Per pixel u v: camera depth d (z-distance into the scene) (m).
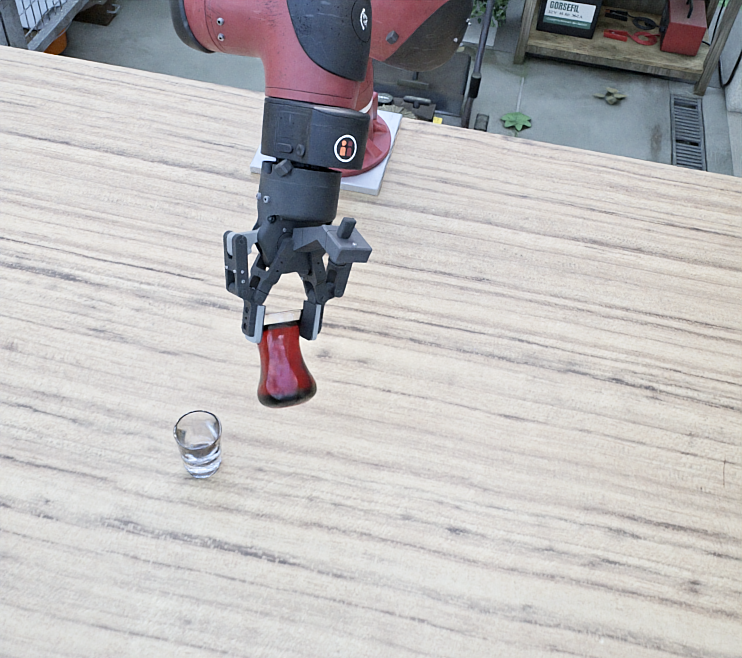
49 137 1.421
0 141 1.405
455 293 1.250
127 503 0.993
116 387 1.099
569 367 1.173
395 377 1.141
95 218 1.301
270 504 1.004
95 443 1.042
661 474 1.069
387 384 1.132
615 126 2.951
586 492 1.045
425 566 0.967
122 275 1.228
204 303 1.204
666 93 3.109
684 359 1.197
